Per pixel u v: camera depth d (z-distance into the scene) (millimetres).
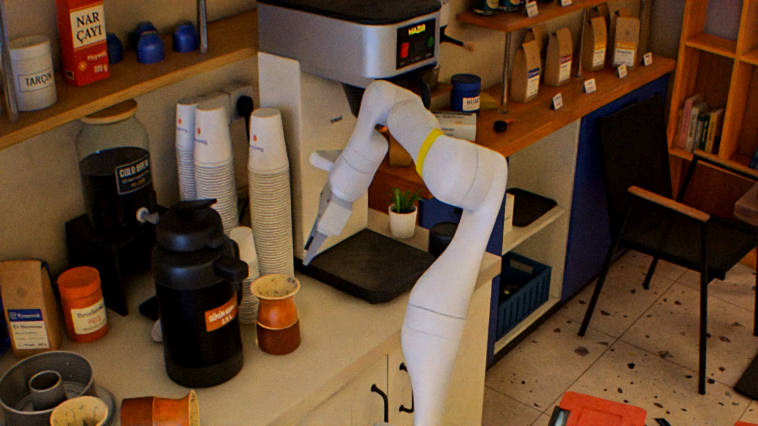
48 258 1934
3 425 1613
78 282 1779
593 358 3527
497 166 1303
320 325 1923
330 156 1637
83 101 1606
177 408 1542
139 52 1781
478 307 2237
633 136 3382
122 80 1703
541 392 3336
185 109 1850
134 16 1873
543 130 2936
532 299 3488
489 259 2185
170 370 1731
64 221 1934
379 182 2603
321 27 1710
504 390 3334
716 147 4152
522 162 3431
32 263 1692
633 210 3465
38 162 1815
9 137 1479
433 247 2148
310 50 1755
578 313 3781
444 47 2904
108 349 1821
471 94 2887
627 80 3405
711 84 4122
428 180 1316
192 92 2108
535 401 3292
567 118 3049
